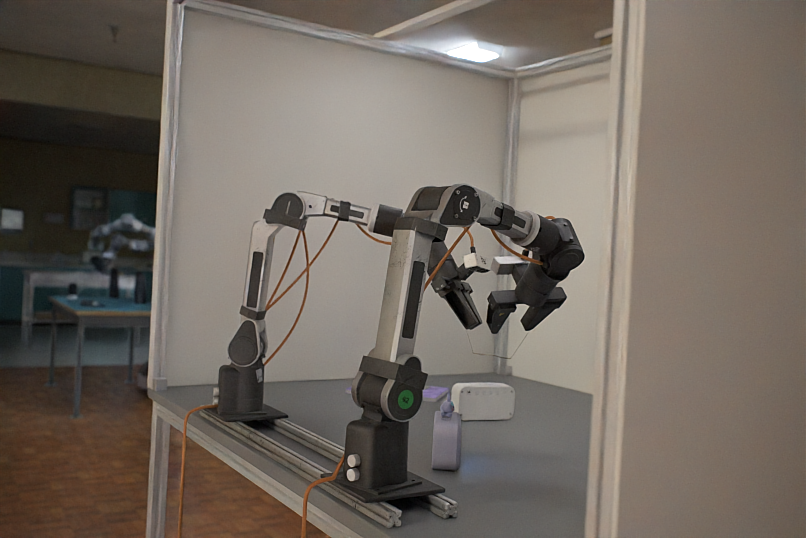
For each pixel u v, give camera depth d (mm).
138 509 3738
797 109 794
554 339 2293
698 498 730
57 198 11836
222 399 1514
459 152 2377
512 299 1374
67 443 4885
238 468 1422
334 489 1125
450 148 2359
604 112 2166
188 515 3692
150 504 1880
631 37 680
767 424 785
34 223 11688
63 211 11884
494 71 2400
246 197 2021
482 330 2447
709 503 739
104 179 12166
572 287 2240
